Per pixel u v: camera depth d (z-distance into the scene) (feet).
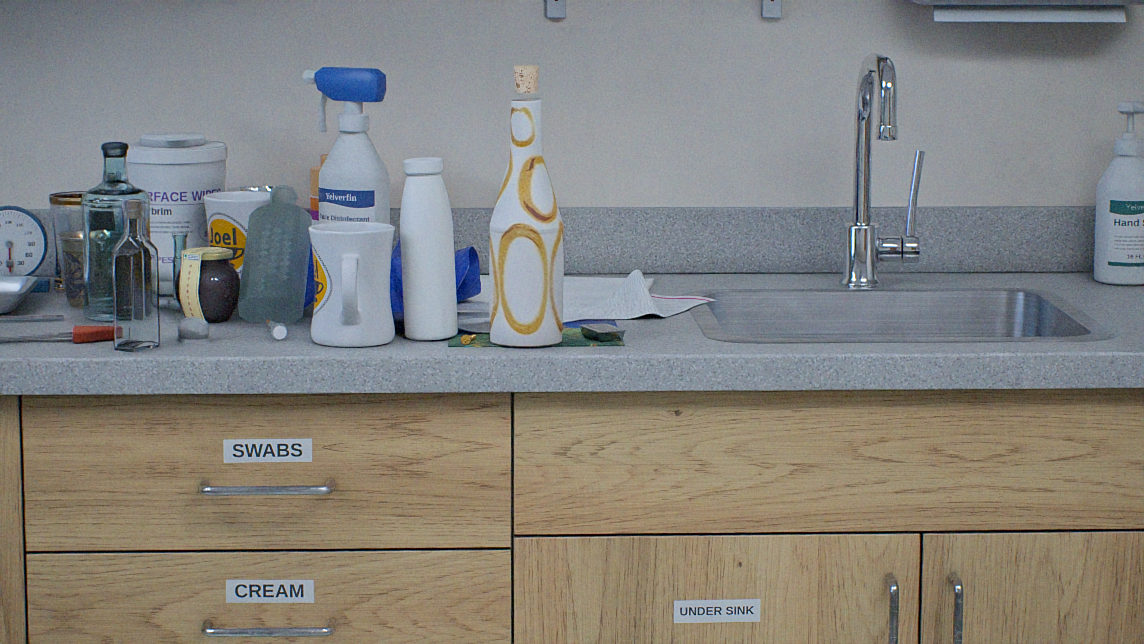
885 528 9.715
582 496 9.645
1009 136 11.443
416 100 11.301
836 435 9.656
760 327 10.907
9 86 11.212
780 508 9.686
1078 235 11.461
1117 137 11.466
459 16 11.258
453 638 9.700
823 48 11.350
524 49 11.291
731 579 9.716
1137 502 9.746
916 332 10.939
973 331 10.950
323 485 9.478
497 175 11.364
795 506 9.687
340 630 9.675
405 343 9.720
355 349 9.596
